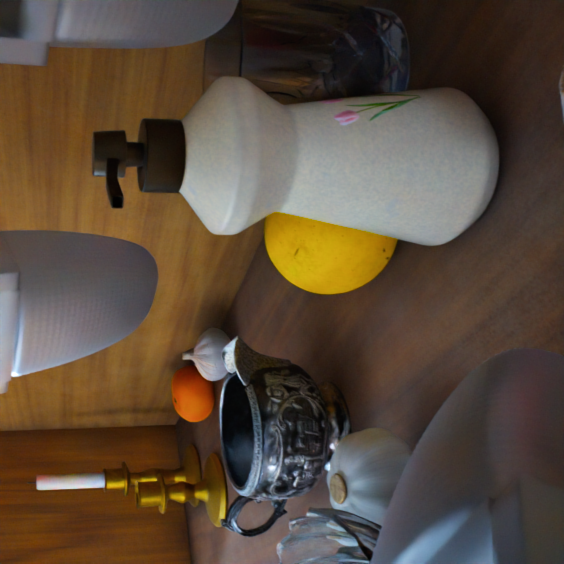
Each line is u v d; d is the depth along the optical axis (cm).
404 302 31.3
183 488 68.4
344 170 23.0
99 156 23.4
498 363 5.1
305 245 30.0
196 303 62.8
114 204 21.7
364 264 29.9
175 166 23.3
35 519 85.1
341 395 38.4
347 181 23.2
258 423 35.6
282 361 38.9
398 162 22.8
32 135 41.0
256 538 56.1
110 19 6.8
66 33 6.8
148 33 7.3
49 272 9.4
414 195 23.3
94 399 83.3
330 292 32.0
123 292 10.3
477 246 25.3
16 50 6.6
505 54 22.6
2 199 46.5
